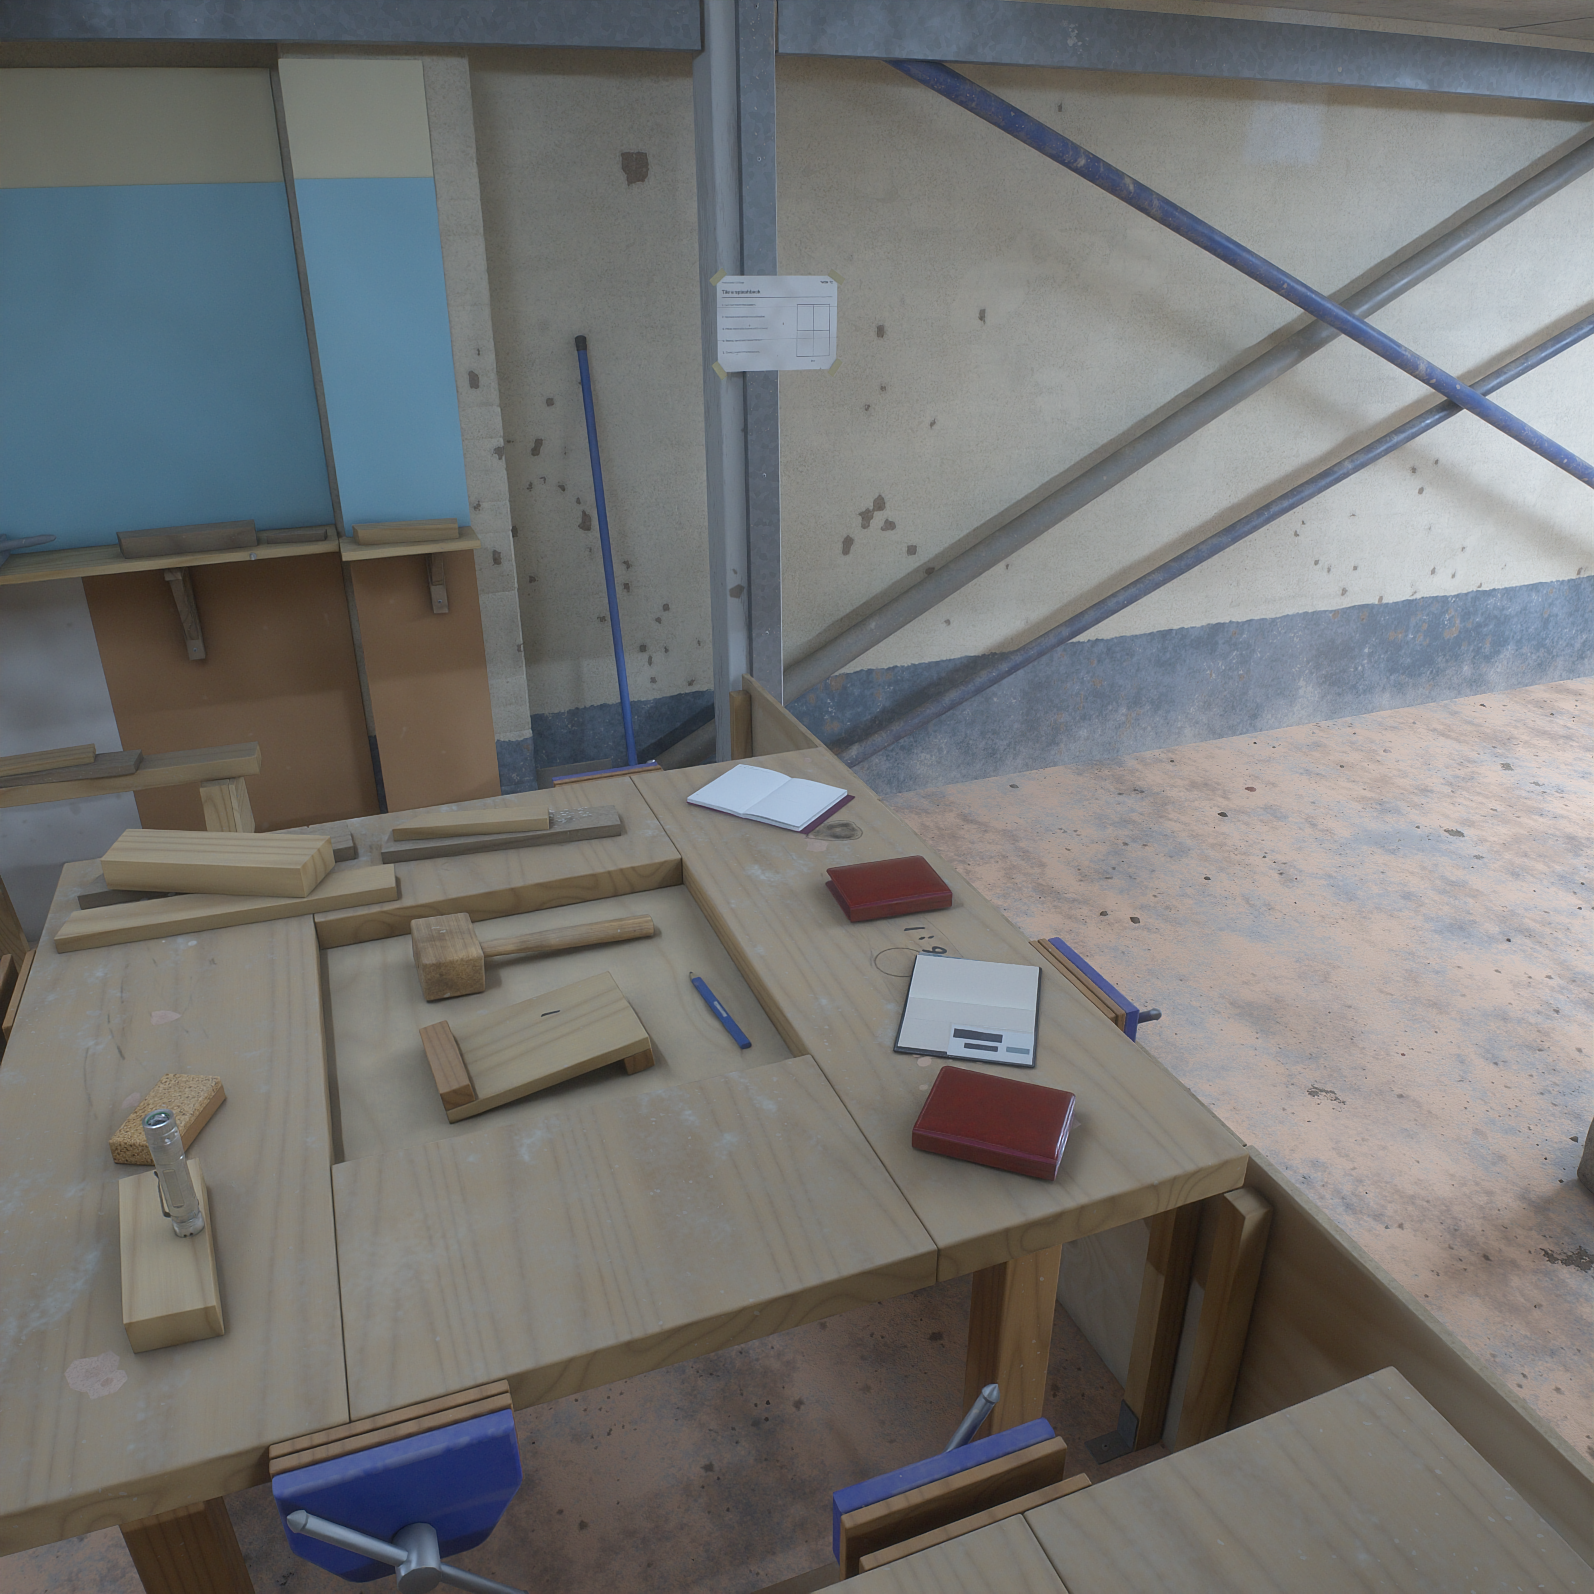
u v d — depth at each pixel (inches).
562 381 123.85
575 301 121.31
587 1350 39.51
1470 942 124.25
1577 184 158.80
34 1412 37.11
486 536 120.62
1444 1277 84.52
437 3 97.21
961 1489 35.21
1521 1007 113.79
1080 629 148.06
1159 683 166.00
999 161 130.76
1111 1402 75.94
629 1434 74.17
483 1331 40.18
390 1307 41.06
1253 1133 98.53
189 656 119.19
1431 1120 99.58
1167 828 148.25
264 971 59.79
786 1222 44.63
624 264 121.57
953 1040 54.26
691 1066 55.87
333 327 108.34
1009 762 162.18
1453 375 163.65
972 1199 45.61
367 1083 54.79
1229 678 170.06
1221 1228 61.23
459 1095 51.90
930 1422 74.83
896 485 141.22
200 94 103.34
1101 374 144.96
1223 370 150.65
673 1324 40.45
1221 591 163.73
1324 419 158.89
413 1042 57.56
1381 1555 32.88
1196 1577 32.47
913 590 142.97
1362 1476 35.07
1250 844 144.31
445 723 126.12
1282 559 165.32
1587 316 168.10
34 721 117.96
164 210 105.66
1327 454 161.23
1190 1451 35.96
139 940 62.34
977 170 130.31
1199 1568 32.70
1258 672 171.53
